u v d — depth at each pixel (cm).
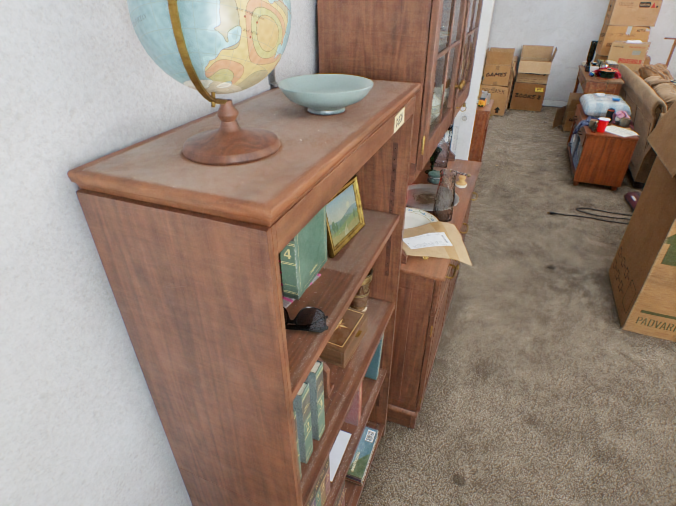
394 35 110.5
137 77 67.2
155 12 46.7
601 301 260.8
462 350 226.9
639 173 391.5
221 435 79.5
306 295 93.1
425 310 151.3
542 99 634.1
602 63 497.6
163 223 55.2
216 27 47.1
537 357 222.5
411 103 105.3
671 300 220.1
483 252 309.2
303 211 57.5
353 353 123.6
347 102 76.3
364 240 112.8
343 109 82.2
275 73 105.1
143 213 55.7
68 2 54.8
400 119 97.8
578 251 309.8
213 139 61.0
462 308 256.6
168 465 95.8
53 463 66.8
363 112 82.3
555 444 180.5
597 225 343.6
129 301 68.0
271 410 68.3
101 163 59.7
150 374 78.0
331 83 88.0
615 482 166.0
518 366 217.9
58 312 62.5
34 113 53.7
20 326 57.5
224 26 47.3
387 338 153.0
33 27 51.5
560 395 201.6
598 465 172.1
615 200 381.6
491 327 242.0
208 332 63.9
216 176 55.4
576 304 258.8
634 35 555.5
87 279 66.1
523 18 630.2
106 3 59.8
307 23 115.1
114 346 73.9
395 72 115.1
